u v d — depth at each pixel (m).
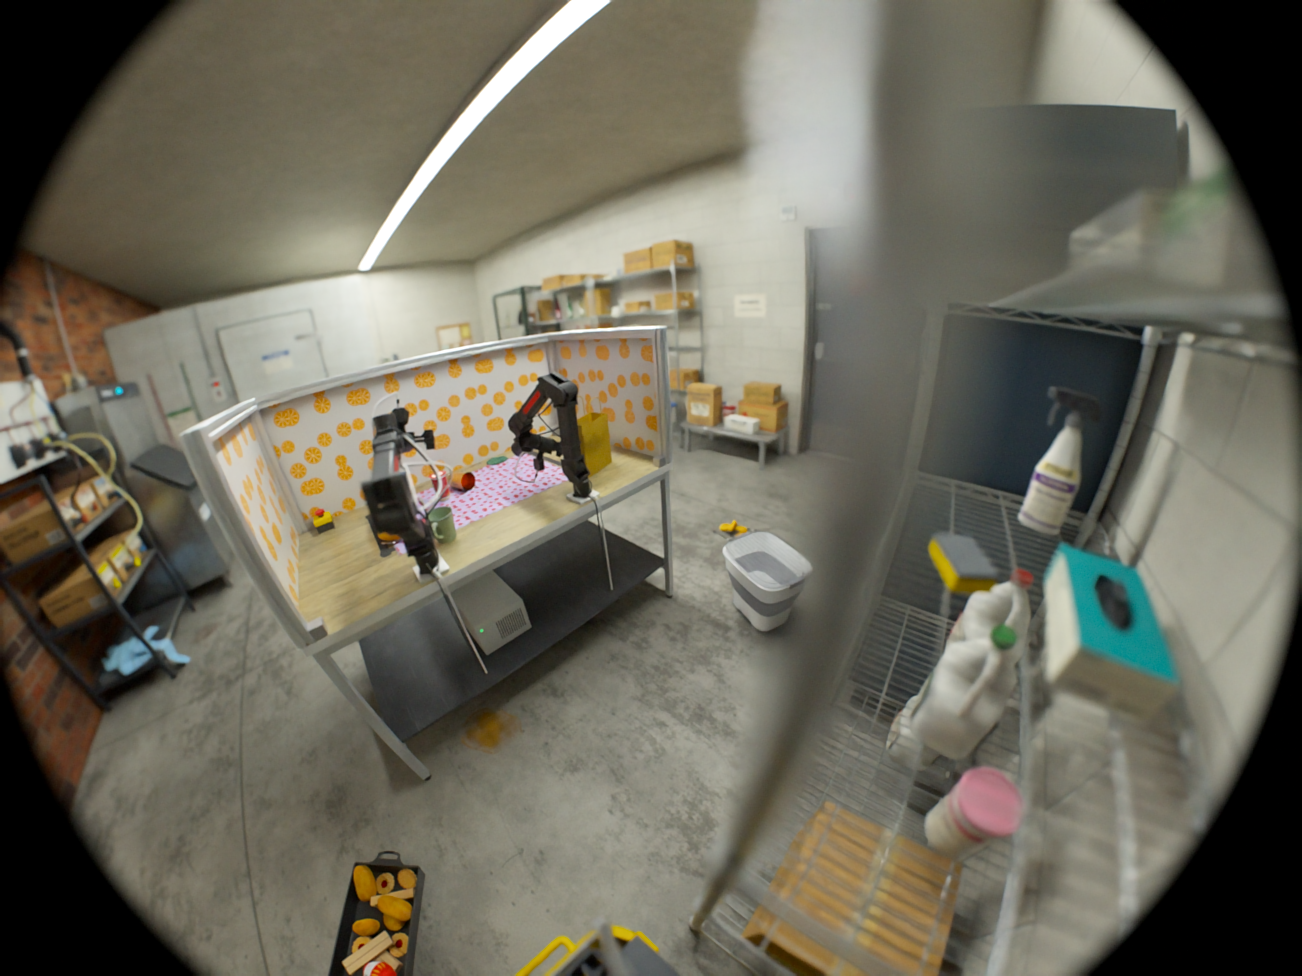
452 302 6.385
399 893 0.630
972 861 0.452
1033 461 0.605
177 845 0.531
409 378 1.399
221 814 0.694
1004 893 0.285
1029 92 0.983
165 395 2.226
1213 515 0.219
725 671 1.418
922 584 0.880
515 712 1.284
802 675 0.089
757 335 3.302
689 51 1.363
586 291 4.240
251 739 0.998
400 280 5.547
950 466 0.747
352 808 0.858
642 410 1.573
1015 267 0.181
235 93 0.836
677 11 1.067
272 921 0.468
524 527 1.147
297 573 0.925
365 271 5.060
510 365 1.735
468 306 6.646
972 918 0.125
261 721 1.085
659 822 0.899
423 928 0.578
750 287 3.157
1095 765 0.292
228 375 2.676
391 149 1.894
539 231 4.811
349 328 3.530
